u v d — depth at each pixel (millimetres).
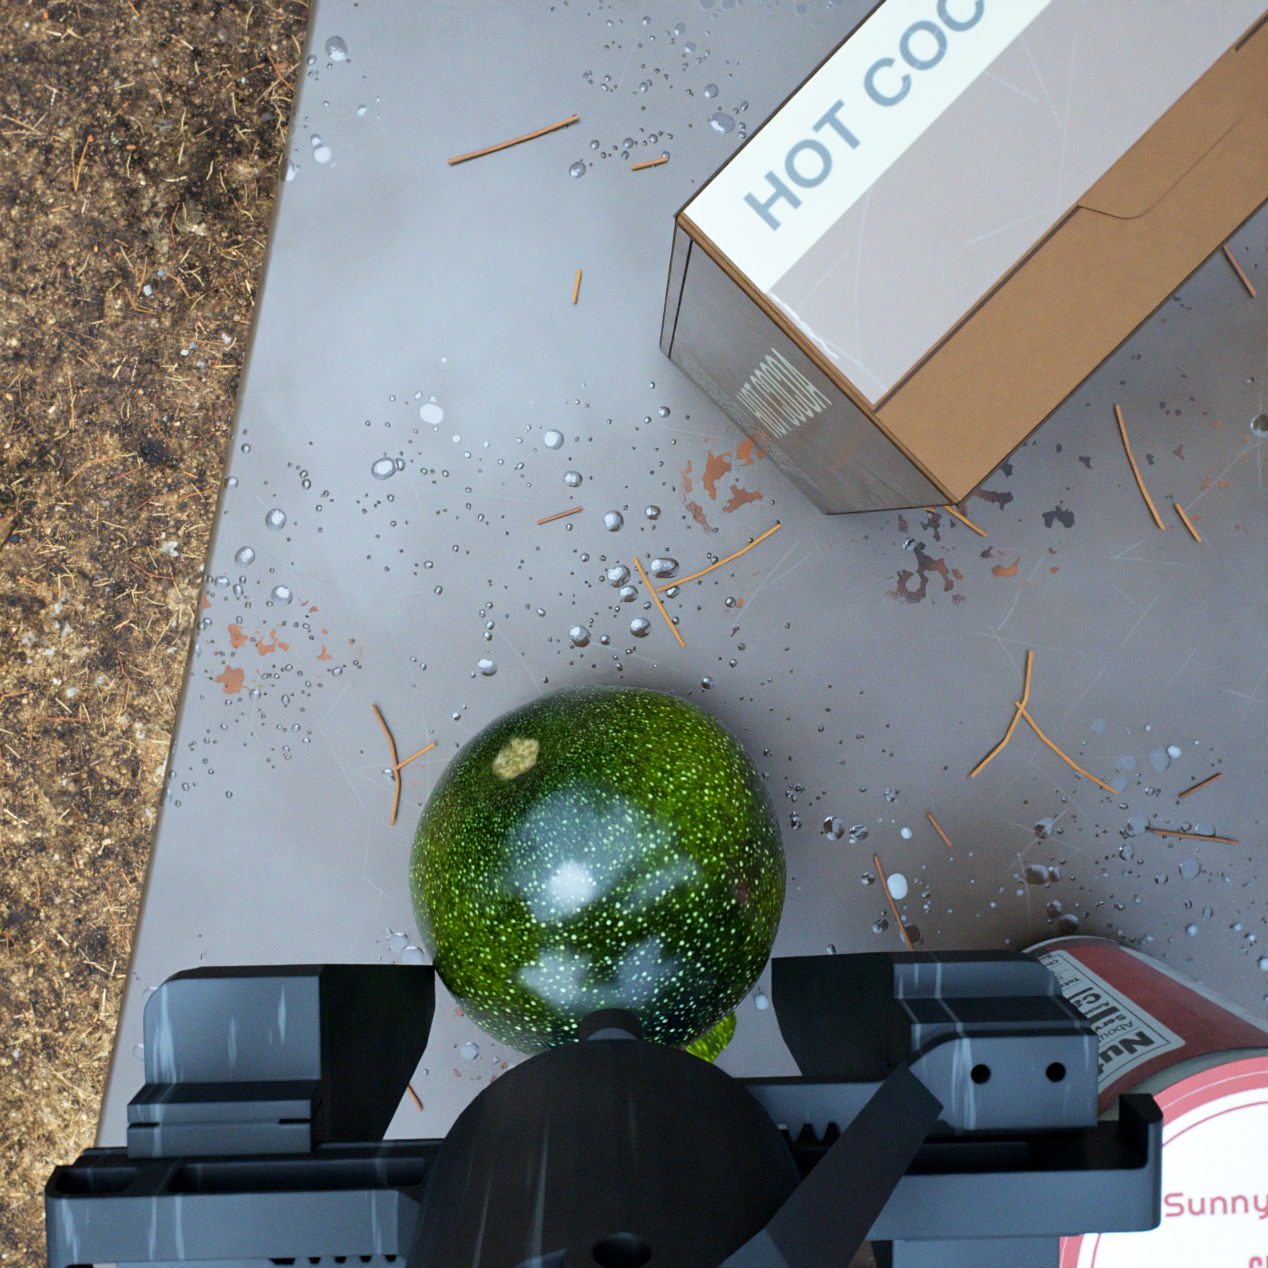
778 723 319
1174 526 314
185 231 1265
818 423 220
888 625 317
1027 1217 174
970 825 321
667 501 314
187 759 322
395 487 314
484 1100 162
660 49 304
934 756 320
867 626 317
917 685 318
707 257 184
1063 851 322
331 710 320
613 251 308
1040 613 316
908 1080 175
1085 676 318
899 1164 153
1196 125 179
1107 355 183
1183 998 261
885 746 320
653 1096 150
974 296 181
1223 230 180
